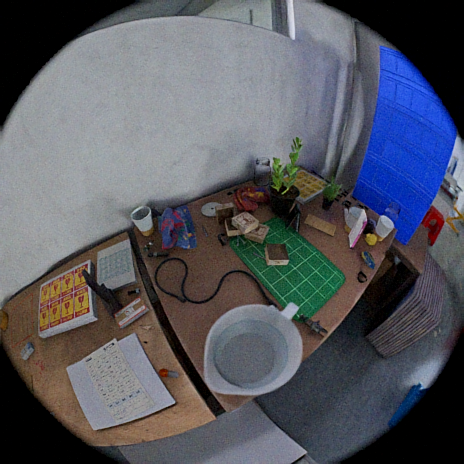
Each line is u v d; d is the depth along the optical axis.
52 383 0.204
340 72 0.699
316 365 0.856
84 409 0.187
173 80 0.427
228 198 0.794
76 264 0.547
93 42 0.165
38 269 0.473
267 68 0.539
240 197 0.718
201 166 0.725
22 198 0.310
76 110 0.305
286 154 0.962
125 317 0.408
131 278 0.500
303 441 0.470
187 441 0.304
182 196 0.766
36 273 0.470
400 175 0.580
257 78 0.560
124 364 0.320
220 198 0.796
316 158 1.156
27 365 0.194
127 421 0.205
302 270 0.521
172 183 0.698
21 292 0.405
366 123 0.969
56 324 0.338
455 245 1.333
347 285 0.472
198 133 0.619
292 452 0.244
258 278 0.510
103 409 0.211
